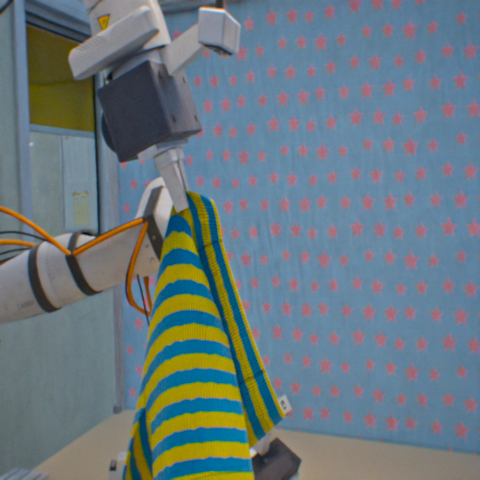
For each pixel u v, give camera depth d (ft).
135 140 1.773
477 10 4.085
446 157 4.217
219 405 1.844
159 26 1.882
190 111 2.045
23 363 7.841
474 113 4.129
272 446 3.416
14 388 7.679
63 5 8.589
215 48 1.789
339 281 4.570
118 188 5.296
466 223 4.191
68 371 8.759
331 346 4.625
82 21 9.077
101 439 4.769
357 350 4.547
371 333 4.497
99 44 1.723
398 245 4.382
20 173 7.747
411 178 4.319
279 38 4.646
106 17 1.837
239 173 4.843
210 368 1.869
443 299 4.280
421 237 4.315
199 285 1.926
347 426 4.612
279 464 3.302
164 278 1.970
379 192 4.414
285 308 4.755
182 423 1.828
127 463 1.941
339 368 4.610
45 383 8.264
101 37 1.723
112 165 5.244
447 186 4.226
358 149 4.456
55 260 3.075
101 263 3.004
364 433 4.562
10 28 7.626
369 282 4.481
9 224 7.600
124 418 5.193
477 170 4.143
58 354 8.538
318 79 4.544
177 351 1.892
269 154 4.733
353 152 4.472
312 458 4.290
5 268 3.205
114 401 9.948
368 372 4.523
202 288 1.928
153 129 1.757
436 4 4.185
